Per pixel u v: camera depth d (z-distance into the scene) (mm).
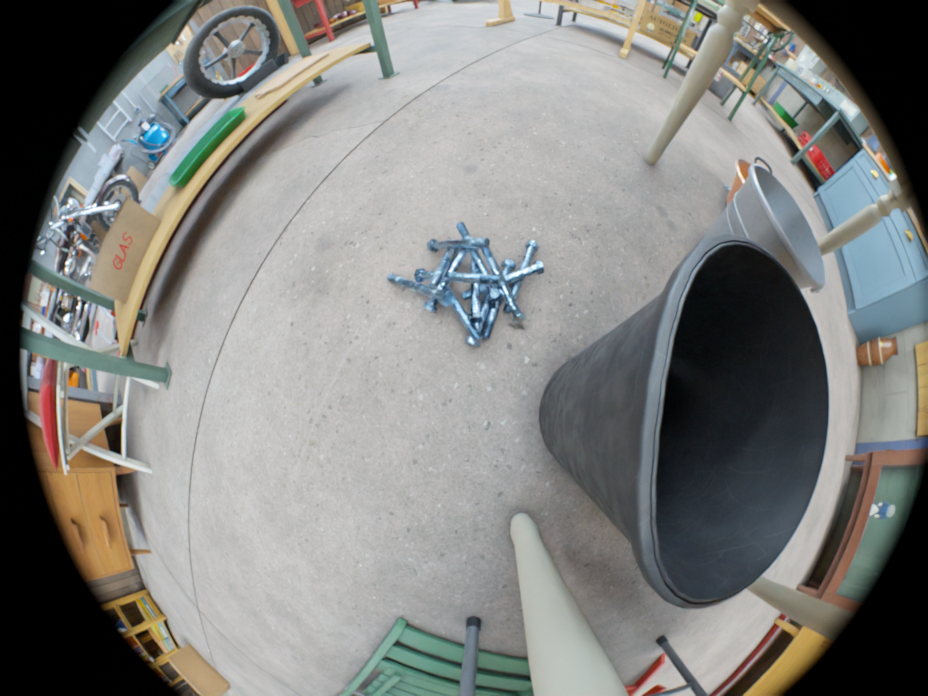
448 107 597
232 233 524
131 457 356
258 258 497
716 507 169
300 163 567
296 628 296
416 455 411
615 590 341
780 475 119
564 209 504
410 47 789
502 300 462
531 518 386
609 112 607
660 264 479
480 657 287
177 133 1187
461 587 356
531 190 515
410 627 317
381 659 269
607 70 719
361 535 377
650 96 673
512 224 495
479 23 928
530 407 425
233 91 464
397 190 520
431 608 342
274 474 396
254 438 410
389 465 407
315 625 308
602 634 309
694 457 260
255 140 645
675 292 104
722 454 216
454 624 332
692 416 297
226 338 456
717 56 140
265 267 491
